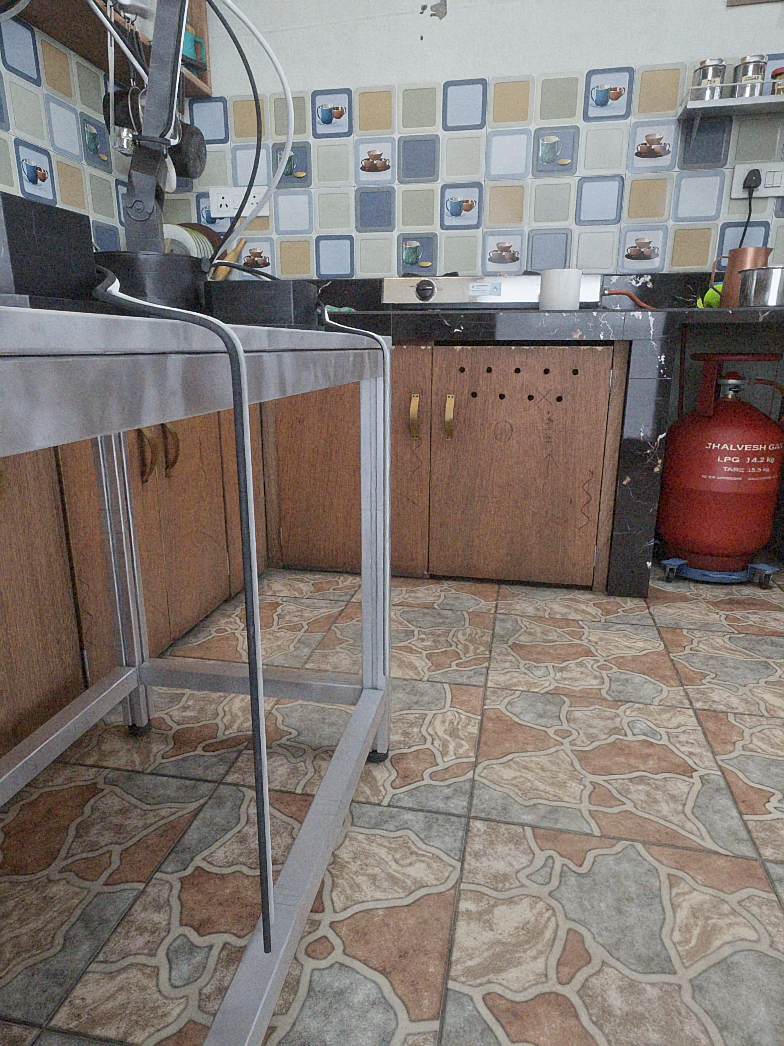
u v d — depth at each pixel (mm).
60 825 982
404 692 1354
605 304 2288
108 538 1105
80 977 752
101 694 1070
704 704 1317
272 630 1646
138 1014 709
